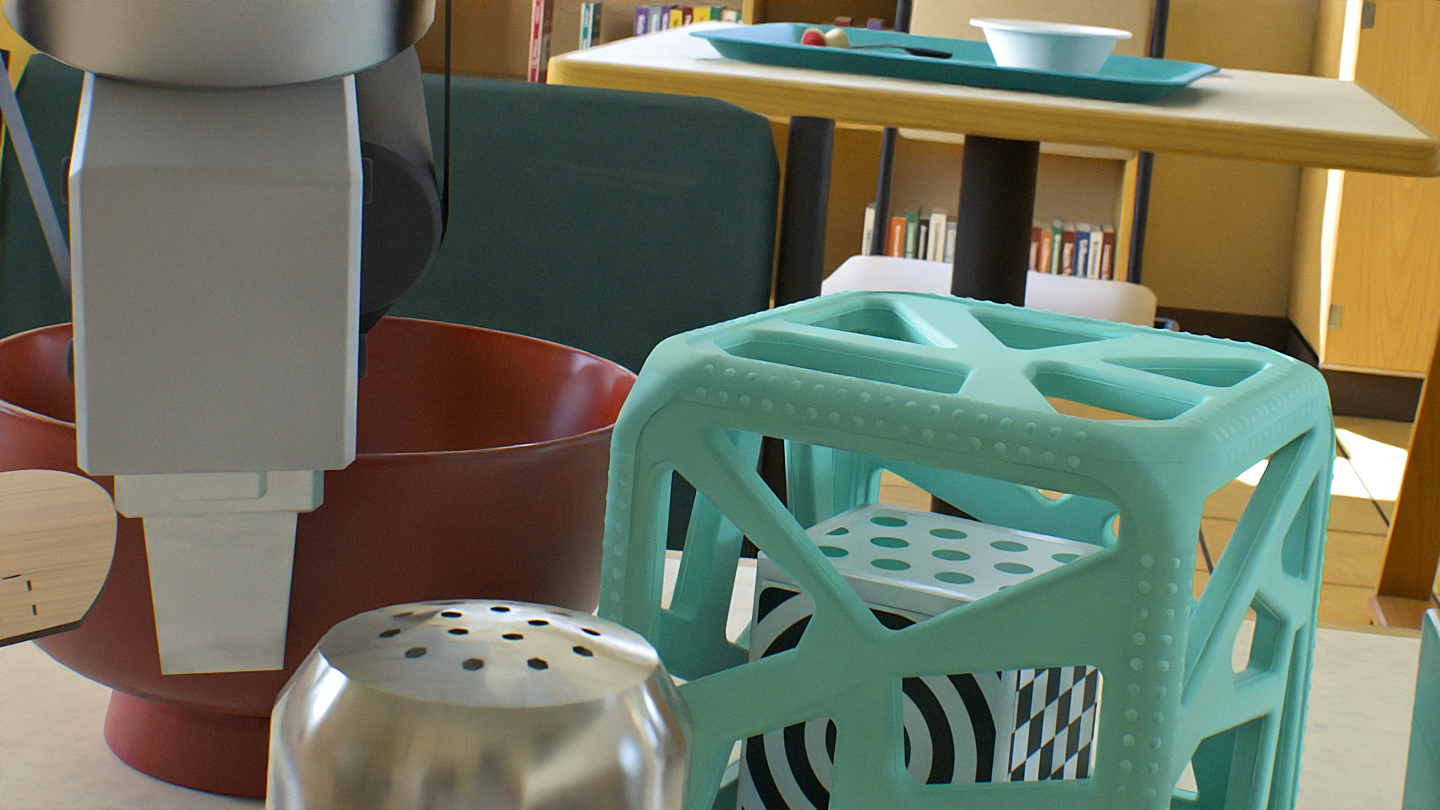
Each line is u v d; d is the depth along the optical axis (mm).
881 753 340
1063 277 3058
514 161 967
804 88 2021
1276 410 359
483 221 965
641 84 2038
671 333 963
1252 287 5067
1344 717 492
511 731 211
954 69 2121
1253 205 5049
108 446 304
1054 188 5056
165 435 305
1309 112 2159
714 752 352
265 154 296
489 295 963
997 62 2259
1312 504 393
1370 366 4487
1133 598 322
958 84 2136
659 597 359
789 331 379
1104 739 325
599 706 216
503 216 966
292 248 297
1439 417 2520
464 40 5111
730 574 388
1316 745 474
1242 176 5045
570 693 215
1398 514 2535
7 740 419
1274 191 5043
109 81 310
